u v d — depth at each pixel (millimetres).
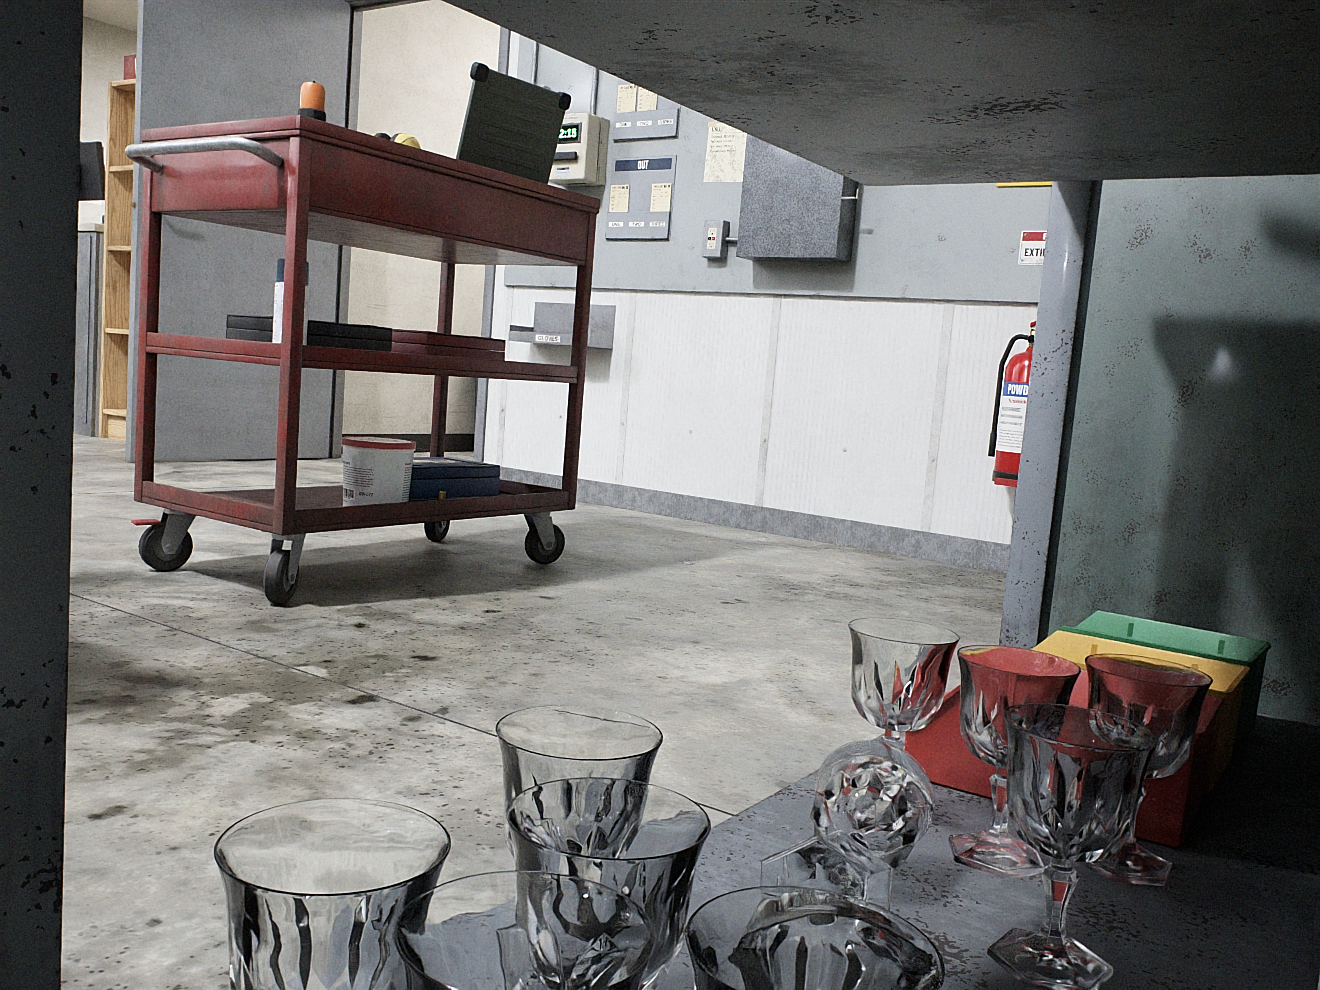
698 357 4049
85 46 8069
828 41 571
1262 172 793
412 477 2756
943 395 3540
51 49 367
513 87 2634
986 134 746
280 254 4868
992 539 3475
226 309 4698
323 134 2165
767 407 3896
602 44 609
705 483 4056
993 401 3453
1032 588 1457
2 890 389
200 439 4680
